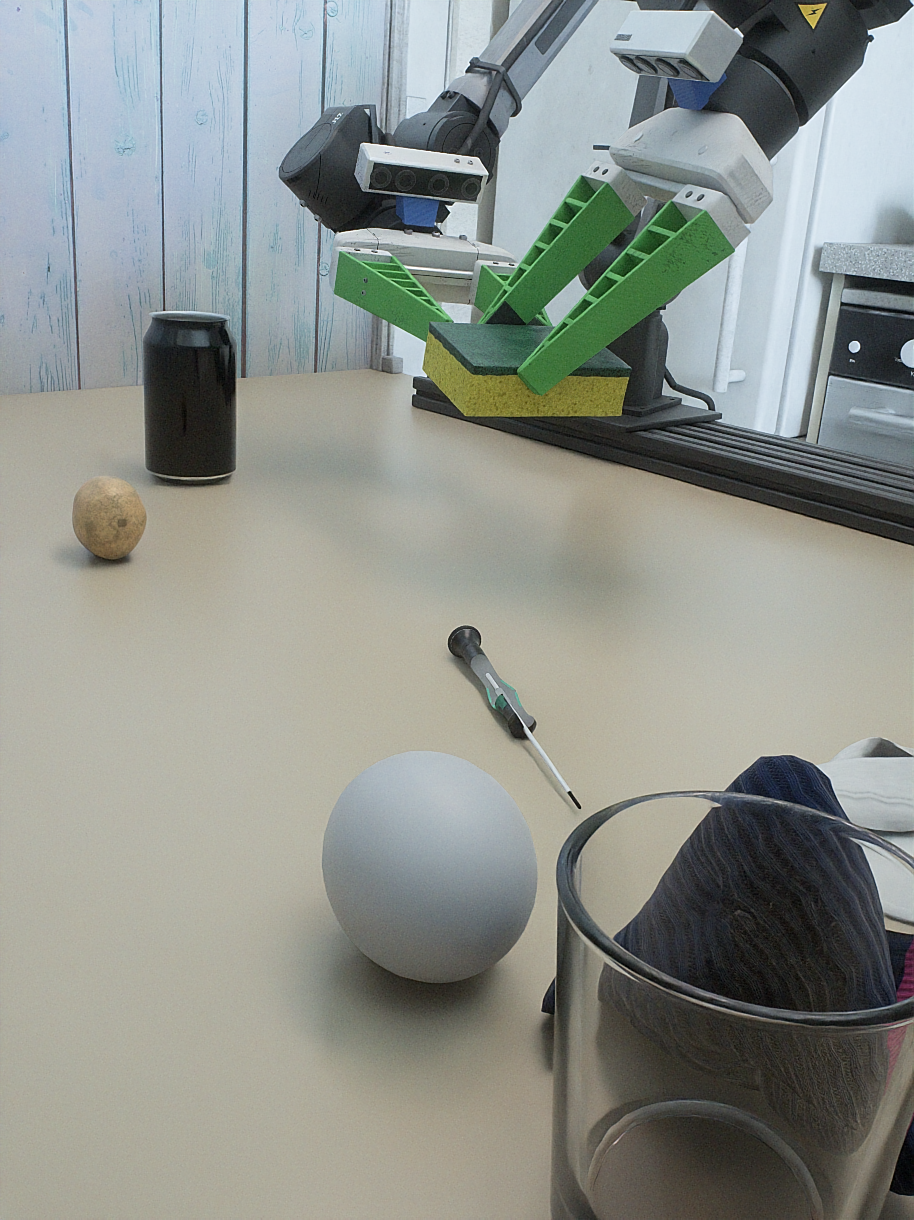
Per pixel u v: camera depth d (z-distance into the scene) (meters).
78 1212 0.273
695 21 0.609
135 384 1.229
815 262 1.744
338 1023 0.339
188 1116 0.303
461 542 0.786
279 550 0.744
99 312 1.180
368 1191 0.284
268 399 1.206
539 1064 0.329
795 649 0.642
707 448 0.973
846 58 0.653
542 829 0.448
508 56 0.903
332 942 0.374
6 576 0.667
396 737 0.512
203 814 0.441
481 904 0.328
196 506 0.825
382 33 1.305
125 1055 0.322
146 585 0.669
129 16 1.115
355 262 0.785
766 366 1.746
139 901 0.388
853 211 1.772
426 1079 0.321
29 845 0.414
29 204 1.104
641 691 0.575
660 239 0.639
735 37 0.610
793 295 1.731
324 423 1.114
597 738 0.524
